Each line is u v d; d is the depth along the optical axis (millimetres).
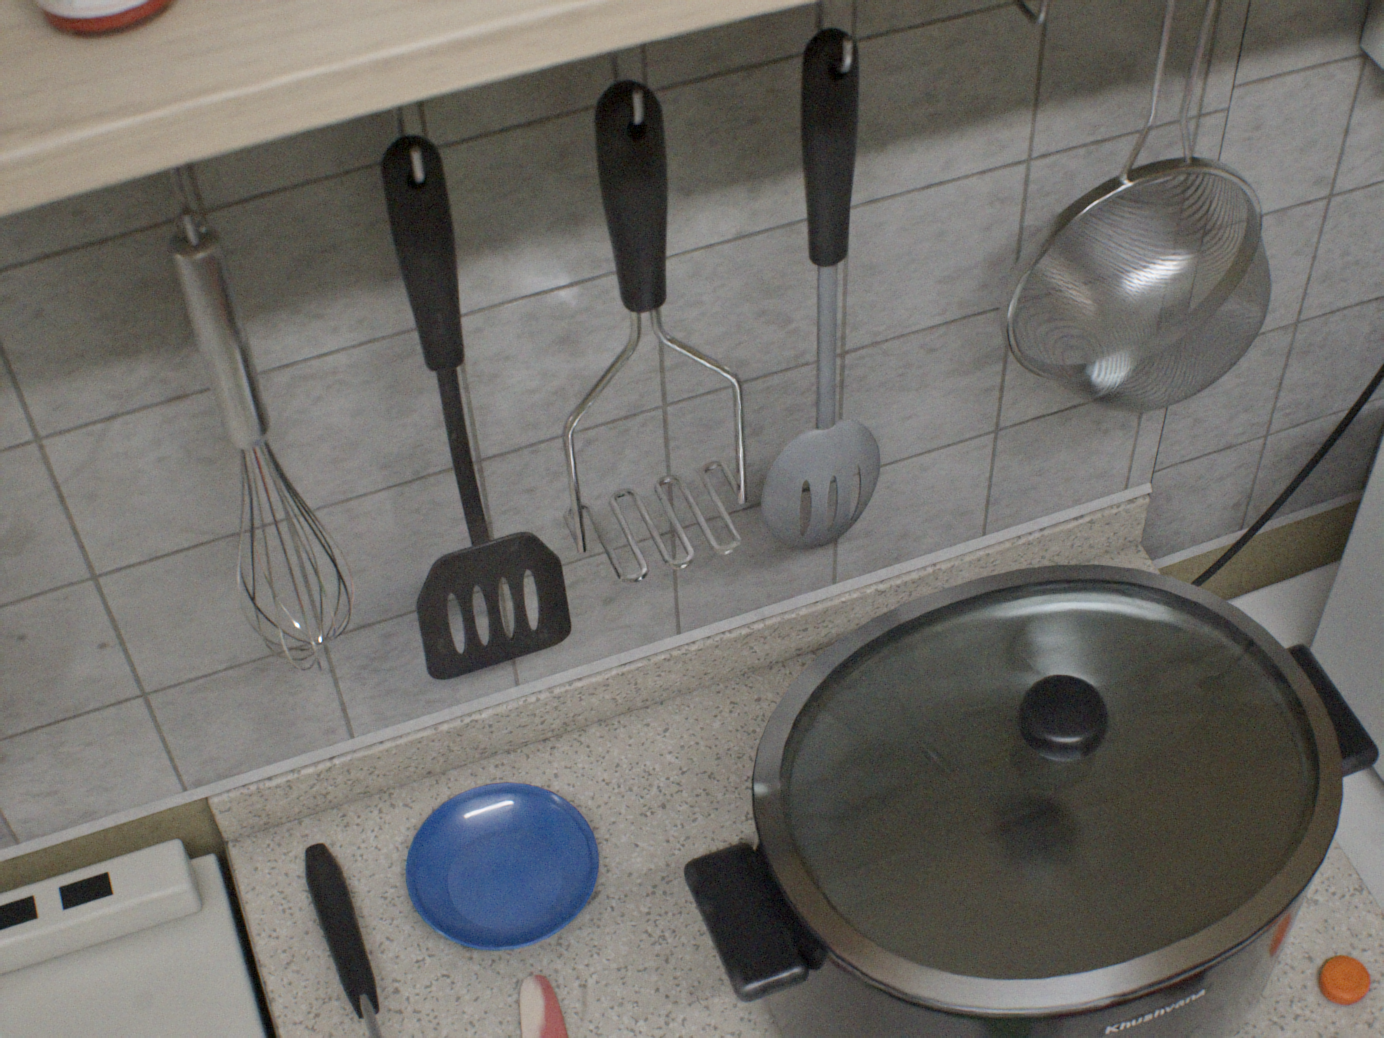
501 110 833
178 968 1091
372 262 869
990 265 1021
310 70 523
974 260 1014
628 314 951
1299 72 997
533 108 839
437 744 1138
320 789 1129
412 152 739
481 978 1075
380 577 1025
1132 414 1165
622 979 1072
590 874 1095
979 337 1061
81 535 923
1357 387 1235
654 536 957
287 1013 1063
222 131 525
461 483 907
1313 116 1026
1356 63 1007
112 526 927
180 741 1063
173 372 872
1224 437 1219
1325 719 947
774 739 949
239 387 804
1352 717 989
